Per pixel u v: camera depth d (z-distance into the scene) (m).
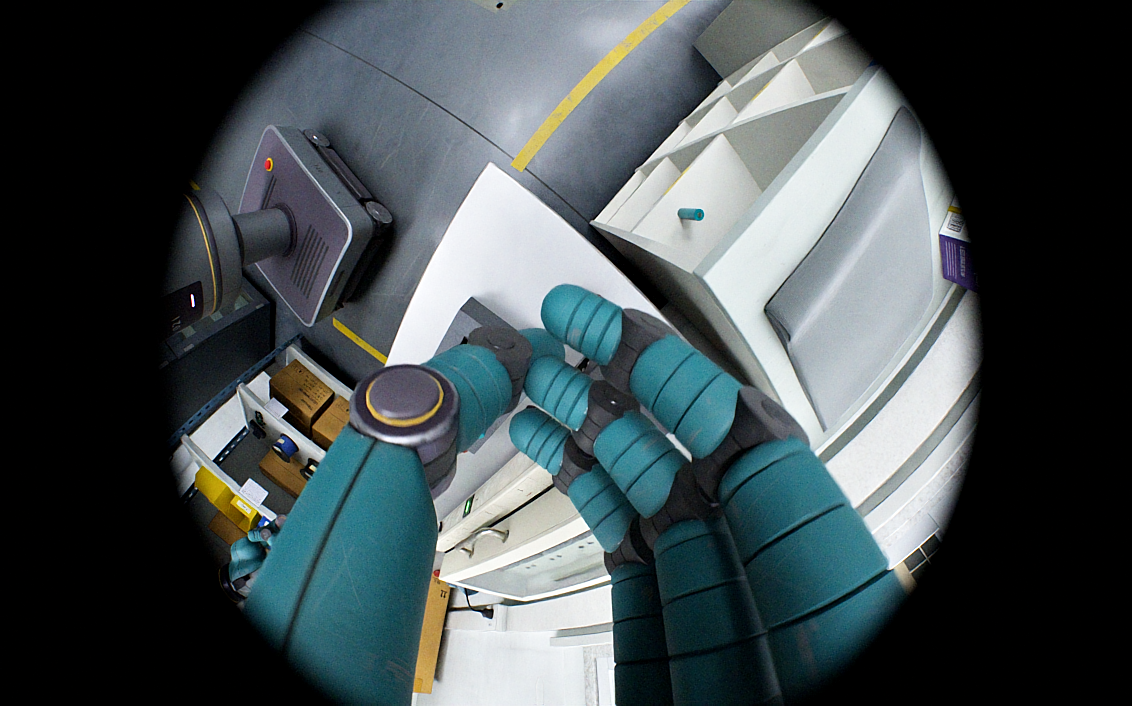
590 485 0.114
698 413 0.069
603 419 0.104
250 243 0.410
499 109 0.687
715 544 0.059
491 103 0.673
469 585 0.393
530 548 0.263
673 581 0.057
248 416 0.727
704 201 0.367
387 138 0.686
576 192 0.849
